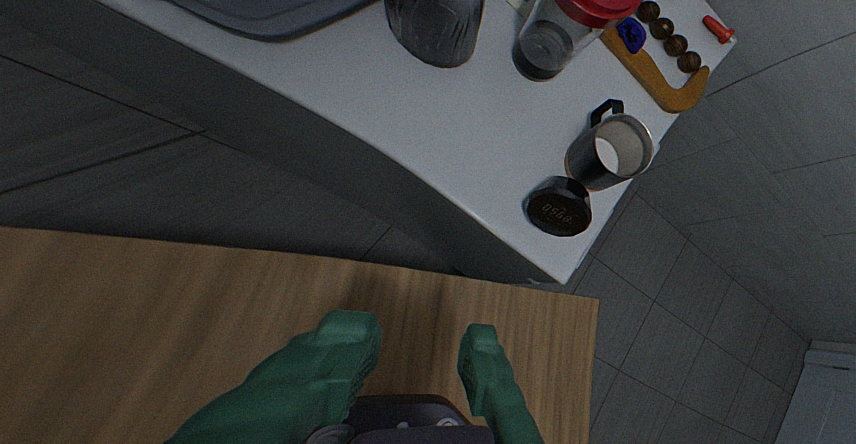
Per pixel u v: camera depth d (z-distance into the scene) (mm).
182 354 309
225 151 757
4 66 667
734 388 1906
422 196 467
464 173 430
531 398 519
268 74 318
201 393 313
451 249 763
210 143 749
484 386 155
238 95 378
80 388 290
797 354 2250
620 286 1497
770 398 2085
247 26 300
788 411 2158
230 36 310
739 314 1942
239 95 377
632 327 1530
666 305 1648
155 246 303
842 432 1906
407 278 405
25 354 282
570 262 542
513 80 469
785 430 2097
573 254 545
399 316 397
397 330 395
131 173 707
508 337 500
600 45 564
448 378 435
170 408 307
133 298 299
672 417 1645
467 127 429
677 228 1694
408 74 379
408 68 379
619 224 1498
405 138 379
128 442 299
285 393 109
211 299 315
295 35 329
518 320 513
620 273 1499
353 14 352
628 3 367
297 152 542
